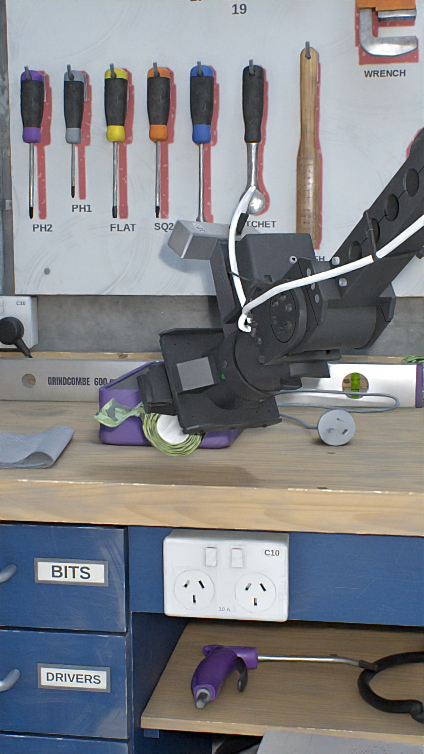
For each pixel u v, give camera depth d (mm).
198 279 1564
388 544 1026
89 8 1535
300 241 903
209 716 1128
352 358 1558
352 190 1514
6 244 1639
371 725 1106
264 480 1018
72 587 1072
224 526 1002
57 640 1082
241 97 1519
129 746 1094
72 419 1331
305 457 1114
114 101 1503
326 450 1147
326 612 1045
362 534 1029
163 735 1255
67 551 1067
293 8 1492
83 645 1078
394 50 1431
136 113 1545
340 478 1024
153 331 1622
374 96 1492
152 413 987
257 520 996
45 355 1628
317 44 1494
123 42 1534
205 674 1175
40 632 1084
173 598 1024
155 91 1494
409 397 1396
